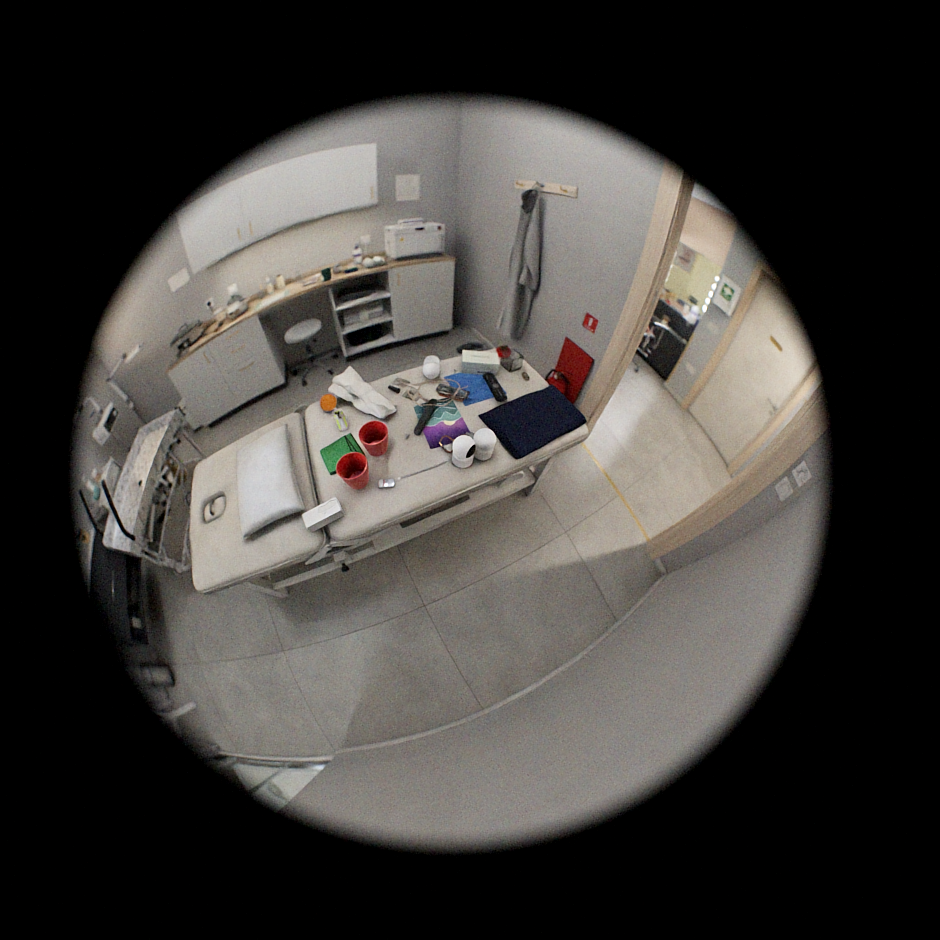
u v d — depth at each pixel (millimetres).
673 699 299
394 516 885
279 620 1148
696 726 153
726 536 789
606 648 957
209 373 1439
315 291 1528
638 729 287
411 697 1004
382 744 785
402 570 1372
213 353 1343
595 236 839
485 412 1081
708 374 1712
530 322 1723
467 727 817
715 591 587
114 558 547
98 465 639
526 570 1386
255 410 1970
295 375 2185
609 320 1117
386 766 550
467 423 1075
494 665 1113
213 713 630
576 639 1167
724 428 1771
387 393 1156
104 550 466
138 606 650
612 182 482
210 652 906
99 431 569
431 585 1337
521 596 1311
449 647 1165
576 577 1358
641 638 791
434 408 1112
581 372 1480
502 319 1772
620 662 727
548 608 1272
